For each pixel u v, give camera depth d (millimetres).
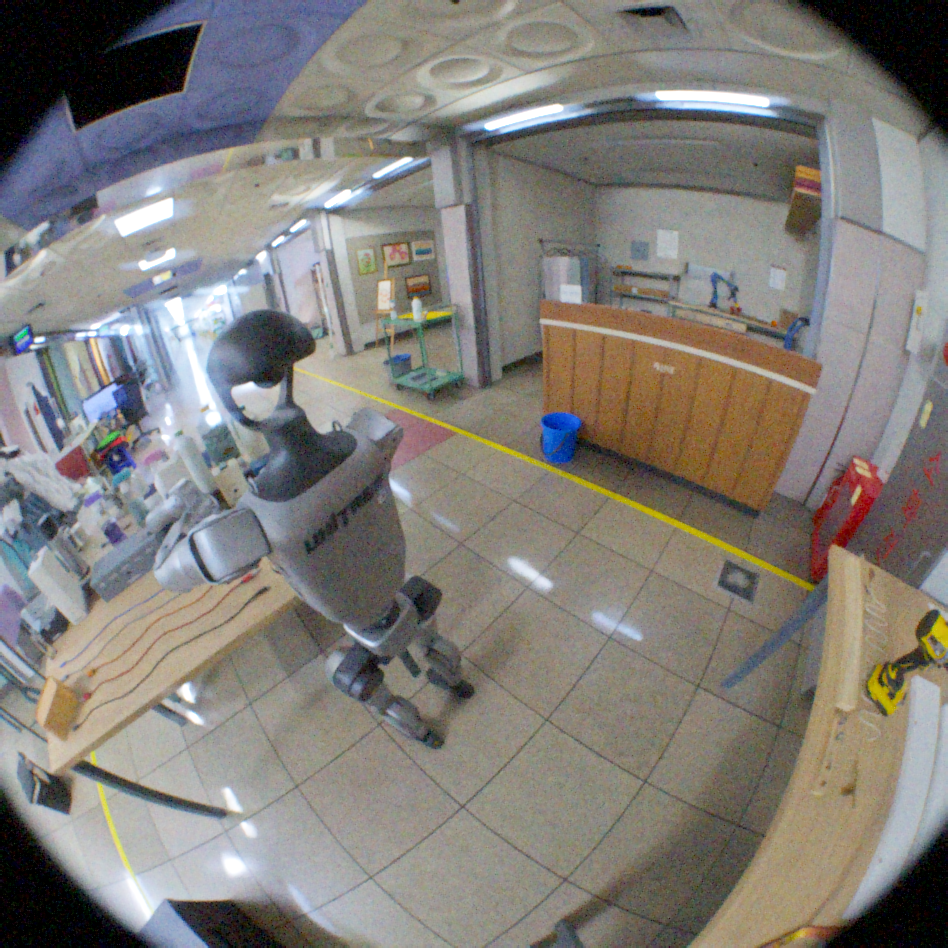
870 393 1088
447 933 376
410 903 472
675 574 1482
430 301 6079
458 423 2866
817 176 878
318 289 6896
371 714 1069
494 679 1182
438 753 950
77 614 468
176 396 5567
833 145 471
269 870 469
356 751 941
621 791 771
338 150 1633
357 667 572
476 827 723
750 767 696
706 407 1628
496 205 2696
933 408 449
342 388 3917
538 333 3999
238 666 1181
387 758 928
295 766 857
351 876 533
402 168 2569
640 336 1683
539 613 1410
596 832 665
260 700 1064
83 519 1672
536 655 1251
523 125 1662
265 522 329
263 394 4253
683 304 3301
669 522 1763
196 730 877
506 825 725
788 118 576
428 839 685
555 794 801
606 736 948
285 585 655
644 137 1634
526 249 3251
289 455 352
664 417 1850
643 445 2049
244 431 983
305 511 354
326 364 5011
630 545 1666
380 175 2671
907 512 563
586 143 1970
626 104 1158
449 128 1864
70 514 1418
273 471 353
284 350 280
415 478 2275
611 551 1649
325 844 621
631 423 2034
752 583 1350
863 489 935
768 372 1267
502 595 1502
